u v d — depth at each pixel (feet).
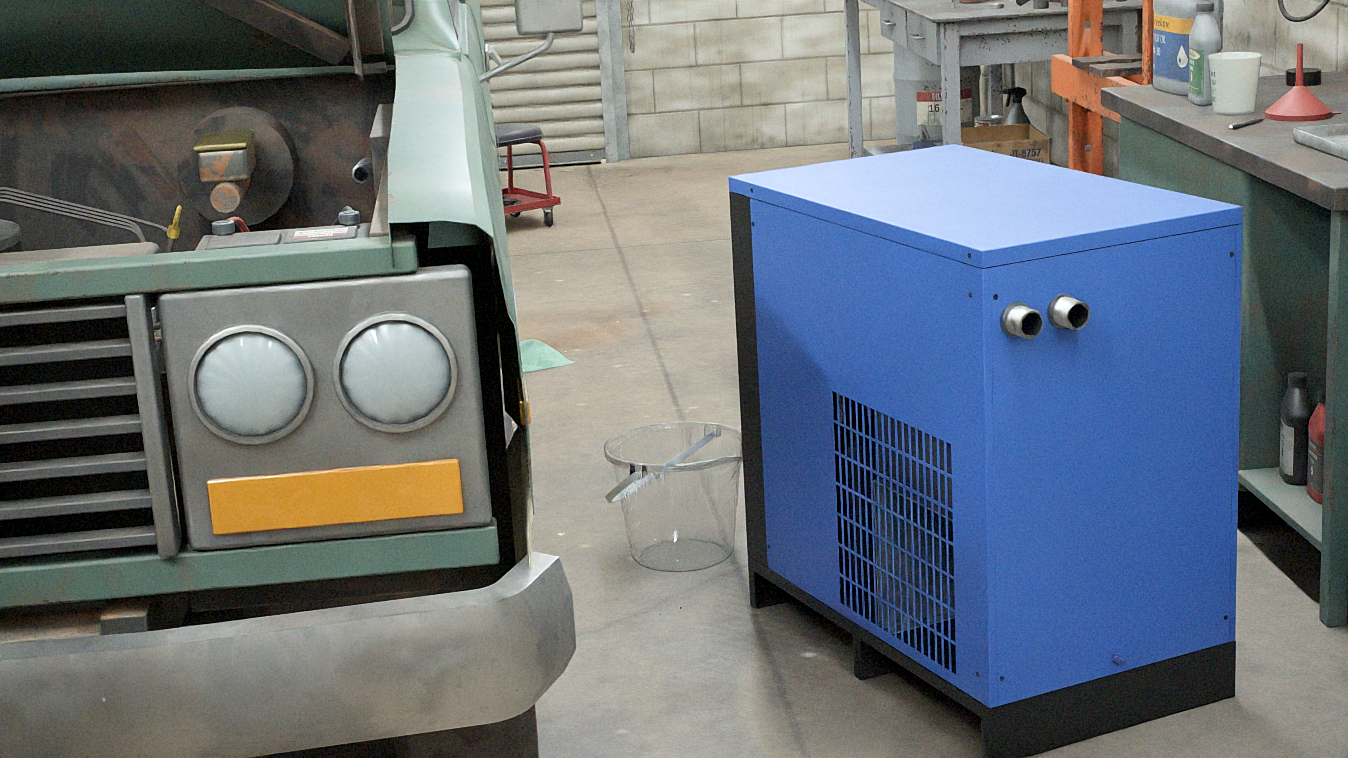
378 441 8.603
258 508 8.592
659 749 11.808
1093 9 19.442
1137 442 11.287
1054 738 11.495
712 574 14.424
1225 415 11.524
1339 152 12.955
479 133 10.418
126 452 8.914
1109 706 11.622
